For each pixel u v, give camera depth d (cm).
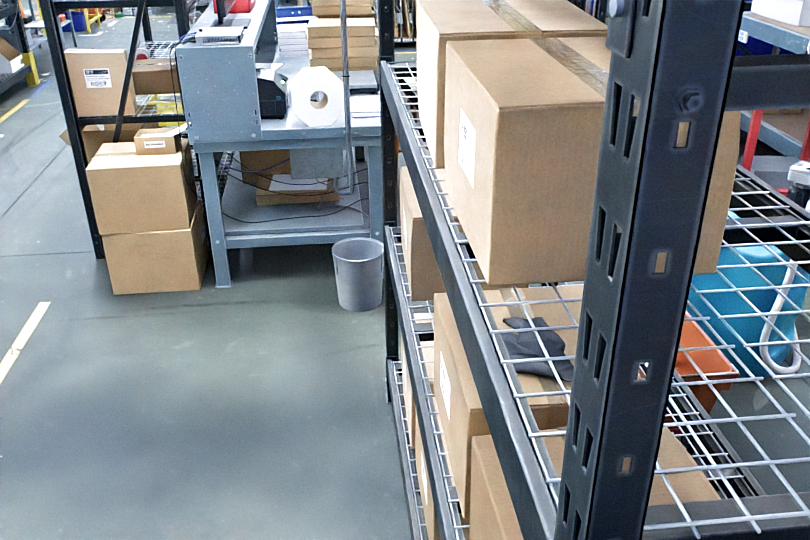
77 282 369.1
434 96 139.3
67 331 329.8
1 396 289.2
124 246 347.0
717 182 98.4
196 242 359.2
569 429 55.8
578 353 52.7
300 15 630.2
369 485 246.0
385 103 230.5
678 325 45.8
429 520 195.3
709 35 37.7
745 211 136.7
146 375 300.5
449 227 122.3
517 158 93.9
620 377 47.1
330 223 363.1
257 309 345.2
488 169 97.8
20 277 374.1
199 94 316.1
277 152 403.8
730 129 95.6
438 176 218.9
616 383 47.3
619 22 41.4
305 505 238.4
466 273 108.4
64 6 338.9
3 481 248.8
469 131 108.8
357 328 330.2
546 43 121.9
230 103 319.2
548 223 98.5
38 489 245.4
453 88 121.1
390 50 223.3
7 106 648.1
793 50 451.7
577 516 55.7
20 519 234.1
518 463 73.1
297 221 365.4
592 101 91.8
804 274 292.9
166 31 946.9
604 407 48.1
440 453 151.6
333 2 451.9
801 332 324.9
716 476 146.5
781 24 475.8
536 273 102.0
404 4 825.5
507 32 132.2
